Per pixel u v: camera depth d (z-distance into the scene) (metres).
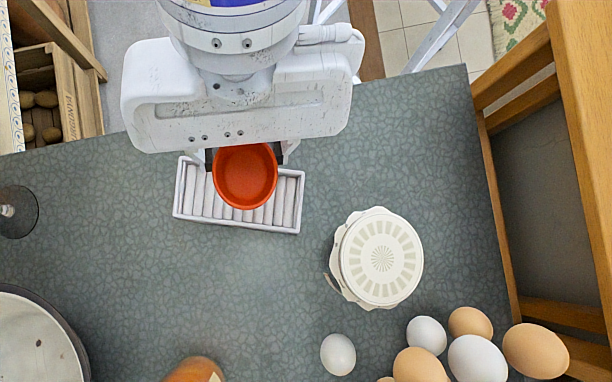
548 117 0.496
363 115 0.470
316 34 0.245
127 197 0.466
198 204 0.441
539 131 0.515
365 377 0.456
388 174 0.467
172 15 0.191
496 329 0.458
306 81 0.262
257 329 0.459
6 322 0.446
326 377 0.456
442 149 0.468
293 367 0.456
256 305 0.460
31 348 0.454
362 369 0.456
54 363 0.453
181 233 0.464
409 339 0.400
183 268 0.462
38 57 1.007
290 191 0.441
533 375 0.291
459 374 0.297
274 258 0.463
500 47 1.266
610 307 0.329
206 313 0.460
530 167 0.542
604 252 0.327
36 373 0.453
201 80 0.249
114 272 0.462
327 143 0.469
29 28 1.022
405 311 0.459
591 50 0.330
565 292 0.513
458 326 0.392
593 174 0.327
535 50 0.377
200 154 0.338
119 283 0.462
